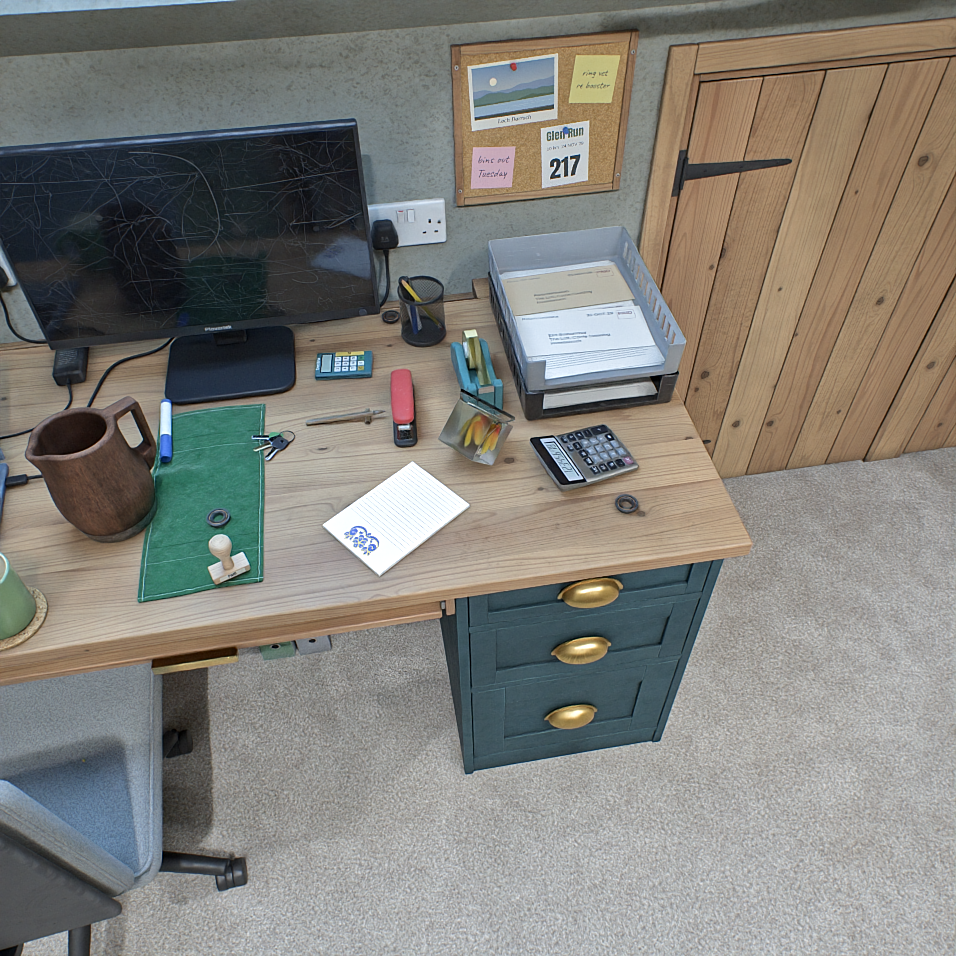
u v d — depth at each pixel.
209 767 1.736
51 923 1.053
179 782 1.717
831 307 1.844
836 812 1.657
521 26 1.303
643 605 1.336
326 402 1.395
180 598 1.135
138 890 1.580
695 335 1.837
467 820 1.655
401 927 1.529
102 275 1.278
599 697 1.569
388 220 1.492
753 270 1.731
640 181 1.537
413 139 1.406
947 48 1.448
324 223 1.277
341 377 1.430
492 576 1.151
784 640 1.917
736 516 1.216
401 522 1.211
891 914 1.535
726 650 1.902
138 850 1.189
